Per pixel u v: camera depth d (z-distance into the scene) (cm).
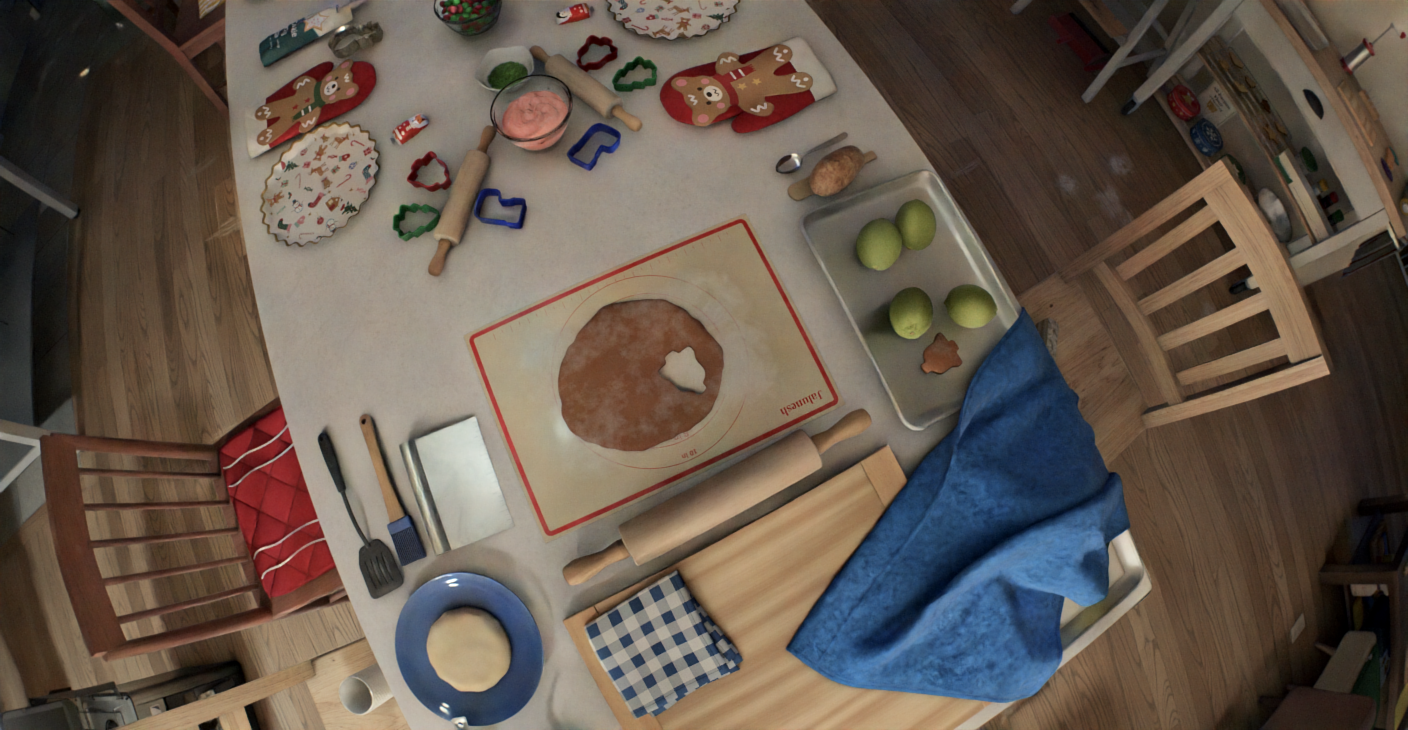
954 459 66.7
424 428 71.7
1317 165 123.5
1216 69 126.7
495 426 71.9
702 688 64.5
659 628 65.0
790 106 79.9
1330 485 147.1
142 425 145.2
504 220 75.4
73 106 174.2
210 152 164.9
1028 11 182.2
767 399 73.0
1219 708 132.0
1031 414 70.6
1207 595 140.1
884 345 74.6
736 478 66.1
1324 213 113.1
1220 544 143.3
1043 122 170.8
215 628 78.9
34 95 179.5
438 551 66.5
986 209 162.9
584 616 65.9
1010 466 67.6
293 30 81.5
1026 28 180.0
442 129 80.4
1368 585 114.7
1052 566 63.0
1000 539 66.0
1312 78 89.4
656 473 71.0
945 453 69.1
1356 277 167.1
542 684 65.8
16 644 124.2
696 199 78.3
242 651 133.3
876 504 69.0
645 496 70.4
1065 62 177.4
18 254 132.7
